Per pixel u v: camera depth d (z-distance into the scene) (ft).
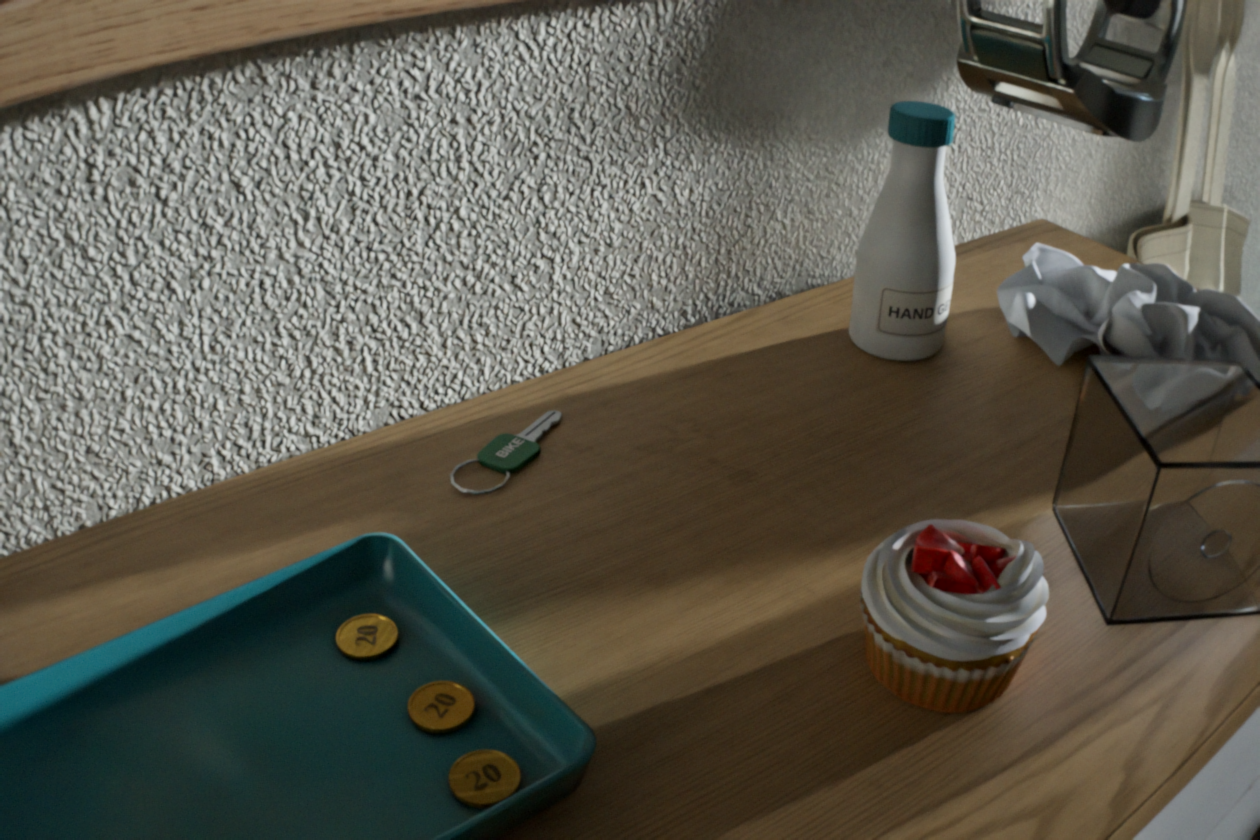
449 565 1.403
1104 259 2.303
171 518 1.472
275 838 1.011
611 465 1.602
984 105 2.277
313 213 1.513
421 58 1.502
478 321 1.767
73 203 1.293
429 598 1.282
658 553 1.430
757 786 1.099
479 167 1.641
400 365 1.715
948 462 1.614
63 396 1.396
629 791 1.094
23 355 1.335
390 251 1.615
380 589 1.341
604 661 1.259
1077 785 1.080
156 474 1.538
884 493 1.547
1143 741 1.127
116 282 1.378
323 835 1.020
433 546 1.436
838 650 1.274
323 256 1.553
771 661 1.259
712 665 1.254
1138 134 0.579
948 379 1.829
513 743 1.138
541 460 1.611
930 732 1.158
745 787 1.098
